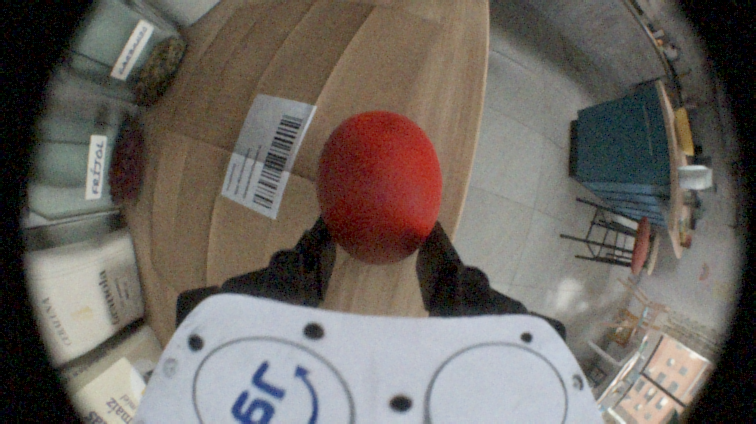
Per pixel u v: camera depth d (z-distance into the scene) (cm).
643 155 38.2
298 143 12.6
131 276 11.6
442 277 8.5
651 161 32.7
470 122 13.2
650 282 99.3
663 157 23.7
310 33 11.5
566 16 69.3
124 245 10.8
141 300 13.1
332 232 8.6
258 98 12.0
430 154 7.0
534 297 113.9
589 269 115.3
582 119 86.7
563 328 5.5
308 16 11.2
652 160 31.2
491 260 109.2
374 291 14.3
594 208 109.6
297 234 13.2
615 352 117.7
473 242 107.5
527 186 105.4
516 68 97.0
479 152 102.5
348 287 14.2
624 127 49.5
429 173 6.9
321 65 12.0
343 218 7.2
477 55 12.6
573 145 100.1
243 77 11.7
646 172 37.3
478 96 13.0
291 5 10.9
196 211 12.7
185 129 11.8
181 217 12.6
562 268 113.0
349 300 14.3
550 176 105.3
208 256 13.1
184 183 12.3
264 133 12.4
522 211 106.9
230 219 12.9
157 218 12.5
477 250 108.1
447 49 12.5
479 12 11.9
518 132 101.9
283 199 12.9
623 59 55.0
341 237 8.2
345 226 7.5
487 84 98.2
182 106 11.4
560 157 104.3
